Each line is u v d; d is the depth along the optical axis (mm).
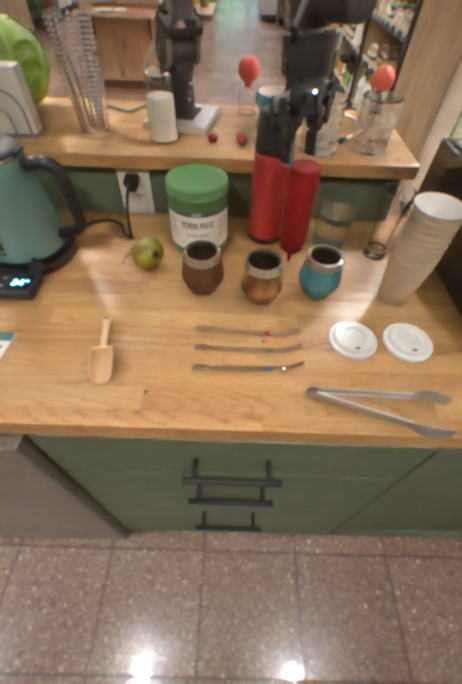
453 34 1916
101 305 660
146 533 1208
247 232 828
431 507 859
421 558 1186
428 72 2051
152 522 1031
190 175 691
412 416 532
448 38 1929
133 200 834
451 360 603
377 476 658
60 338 607
